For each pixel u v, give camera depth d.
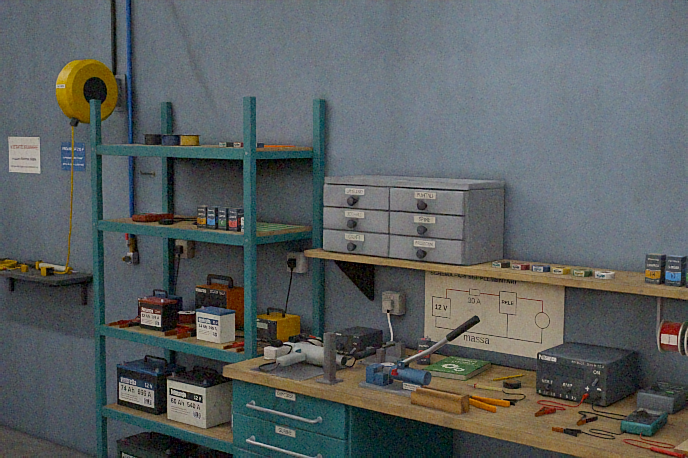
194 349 4.162
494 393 3.344
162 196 4.833
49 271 5.223
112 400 5.272
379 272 4.091
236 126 4.537
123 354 5.183
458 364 3.658
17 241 5.707
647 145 3.341
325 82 4.190
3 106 5.686
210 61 4.609
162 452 4.472
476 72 3.730
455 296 3.861
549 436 2.880
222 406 4.329
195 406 4.286
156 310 4.418
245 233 3.918
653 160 3.332
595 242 3.485
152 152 4.229
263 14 4.379
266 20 4.371
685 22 3.229
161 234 4.235
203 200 4.713
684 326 3.122
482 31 3.700
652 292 3.059
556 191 3.563
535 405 3.202
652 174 3.338
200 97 4.670
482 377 3.558
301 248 4.349
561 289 3.575
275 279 4.461
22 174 5.623
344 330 3.927
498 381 3.503
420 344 3.739
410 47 3.907
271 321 4.158
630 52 3.352
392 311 4.009
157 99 4.859
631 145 3.375
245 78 4.478
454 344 3.882
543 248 3.614
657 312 3.174
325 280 4.277
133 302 5.098
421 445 3.747
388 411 3.230
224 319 4.182
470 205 3.504
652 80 3.312
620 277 3.270
